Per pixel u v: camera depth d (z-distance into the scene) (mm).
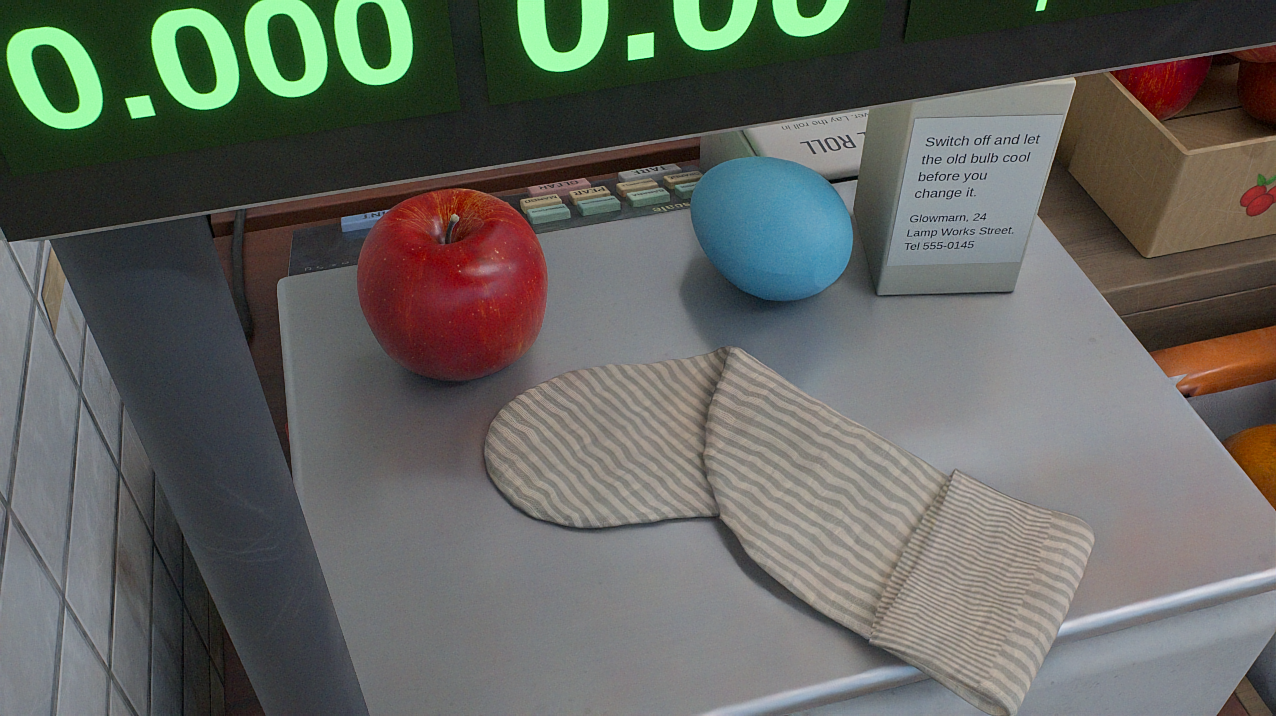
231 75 144
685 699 390
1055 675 430
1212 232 637
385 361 499
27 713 356
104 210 153
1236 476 456
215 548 217
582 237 556
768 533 428
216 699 615
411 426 474
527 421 468
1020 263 517
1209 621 441
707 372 488
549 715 386
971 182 484
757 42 161
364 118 153
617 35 154
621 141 167
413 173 161
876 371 495
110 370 188
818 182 494
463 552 431
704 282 534
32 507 394
